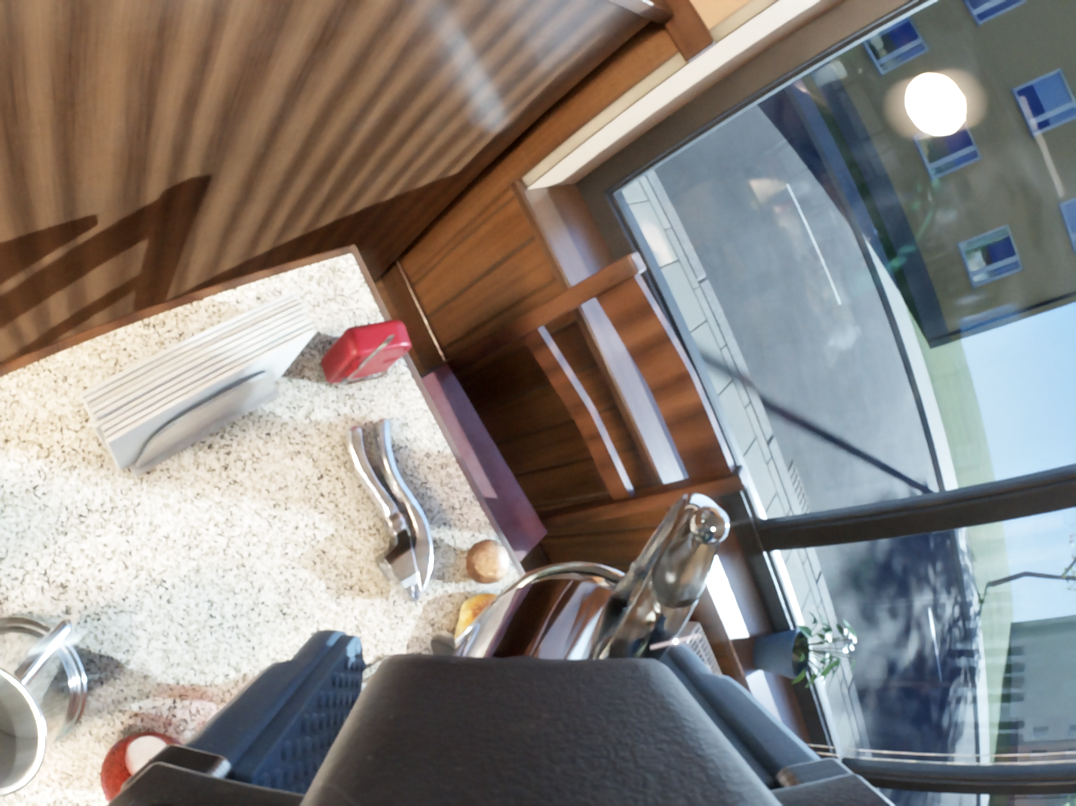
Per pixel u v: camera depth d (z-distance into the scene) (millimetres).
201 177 518
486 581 514
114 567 318
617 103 792
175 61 337
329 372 459
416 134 706
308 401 463
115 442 257
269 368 373
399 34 467
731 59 718
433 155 804
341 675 88
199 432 387
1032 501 681
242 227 691
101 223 470
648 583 91
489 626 141
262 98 453
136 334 370
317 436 460
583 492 1208
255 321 327
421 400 545
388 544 479
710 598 1038
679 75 711
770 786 53
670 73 714
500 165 996
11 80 236
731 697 77
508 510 922
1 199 327
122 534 329
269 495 417
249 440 417
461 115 713
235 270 816
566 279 979
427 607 486
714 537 90
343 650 93
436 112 670
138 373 268
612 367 998
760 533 1115
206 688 337
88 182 398
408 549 460
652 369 741
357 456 463
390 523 463
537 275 1048
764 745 61
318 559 431
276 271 471
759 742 62
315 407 466
